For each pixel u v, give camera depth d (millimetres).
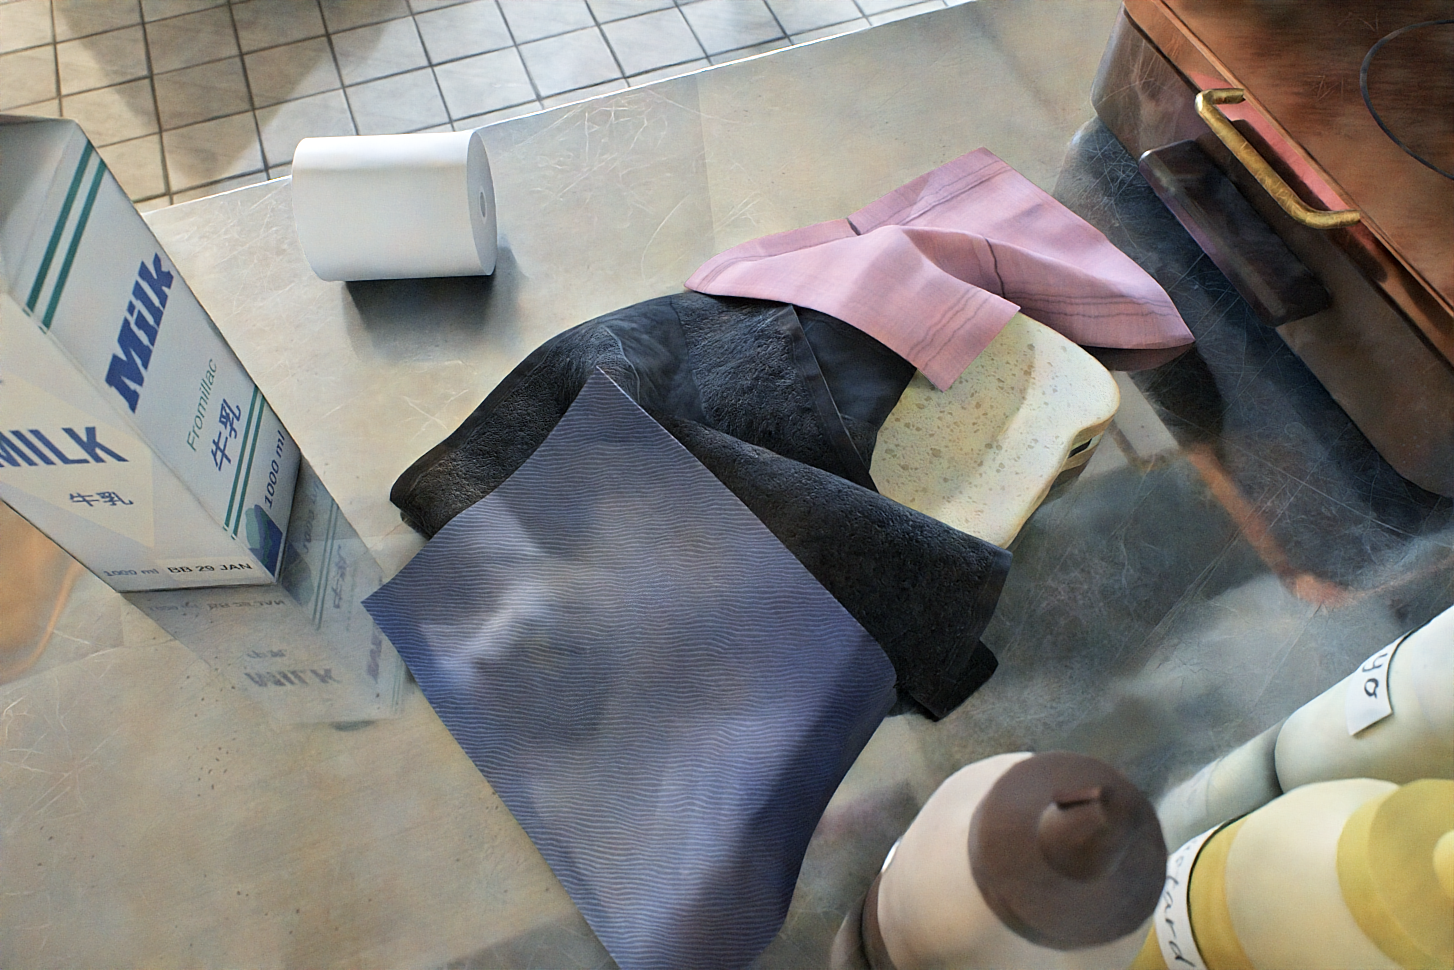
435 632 426
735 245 537
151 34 1874
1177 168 484
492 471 456
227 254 535
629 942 366
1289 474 466
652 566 414
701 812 378
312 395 490
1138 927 220
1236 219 468
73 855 384
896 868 290
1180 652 423
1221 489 462
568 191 557
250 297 521
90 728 409
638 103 593
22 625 431
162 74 1818
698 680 395
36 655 424
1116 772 236
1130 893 222
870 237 476
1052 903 221
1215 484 464
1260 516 455
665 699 399
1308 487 463
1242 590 437
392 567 444
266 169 1700
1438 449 424
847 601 390
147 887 379
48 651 425
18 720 411
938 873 250
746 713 383
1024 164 567
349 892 378
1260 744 404
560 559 429
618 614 412
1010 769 237
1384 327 428
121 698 415
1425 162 454
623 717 403
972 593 388
